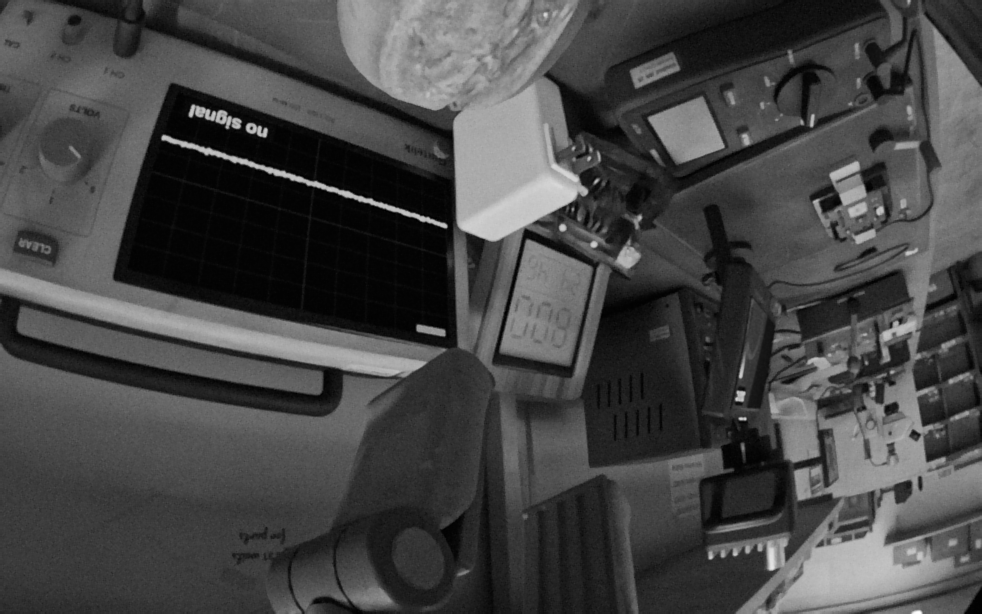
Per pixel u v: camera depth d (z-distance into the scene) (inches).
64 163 6.40
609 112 12.67
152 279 7.38
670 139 11.45
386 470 2.97
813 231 17.63
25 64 6.67
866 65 8.67
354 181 10.66
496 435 24.59
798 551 24.79
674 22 9.89
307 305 9.03
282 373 19.40
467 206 11.24
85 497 12.31
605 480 4.52
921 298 30.45
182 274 7.74
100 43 7.86
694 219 16.54
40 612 9.34
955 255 102.18
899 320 26.62
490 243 13.72
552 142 10.10
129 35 7.61
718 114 10.62
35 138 6.59
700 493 10.98
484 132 11.47
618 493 4.43
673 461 38.70
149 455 14.54
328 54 10.52
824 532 35.06
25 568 9.68
